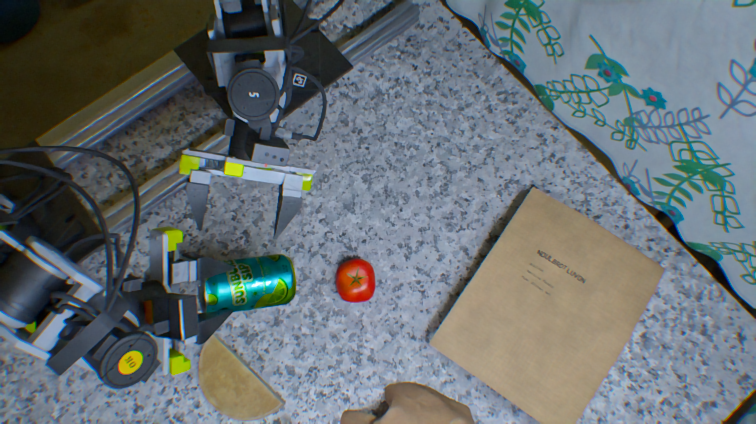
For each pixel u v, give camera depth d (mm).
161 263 686
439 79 1031
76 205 916
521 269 861
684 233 946
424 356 895
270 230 948
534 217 893
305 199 964
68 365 564
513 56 1025
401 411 800
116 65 1954
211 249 937
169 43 1982
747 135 725
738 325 917
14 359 883
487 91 1026
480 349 832
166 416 864
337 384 881
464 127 1006
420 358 894
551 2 861
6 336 543
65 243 898
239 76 677
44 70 1944
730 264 921
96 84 1933
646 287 861
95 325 554
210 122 1000
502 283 854
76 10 2012
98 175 970
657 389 887
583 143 1902
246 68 678
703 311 922
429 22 1064
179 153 983
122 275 584
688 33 700
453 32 1059
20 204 838
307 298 917
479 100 1021
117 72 1947
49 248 574
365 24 1061
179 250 936
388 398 833
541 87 1006
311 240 944
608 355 830
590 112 946
